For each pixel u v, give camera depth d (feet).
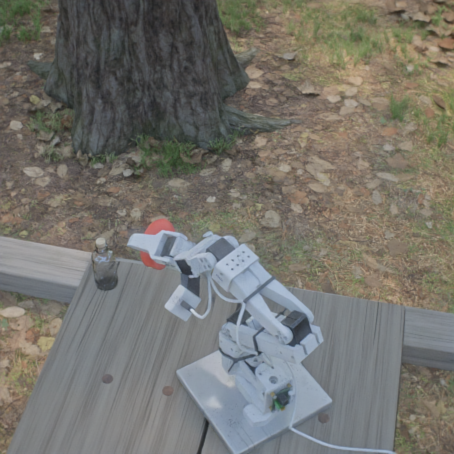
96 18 8.072
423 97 9.905
